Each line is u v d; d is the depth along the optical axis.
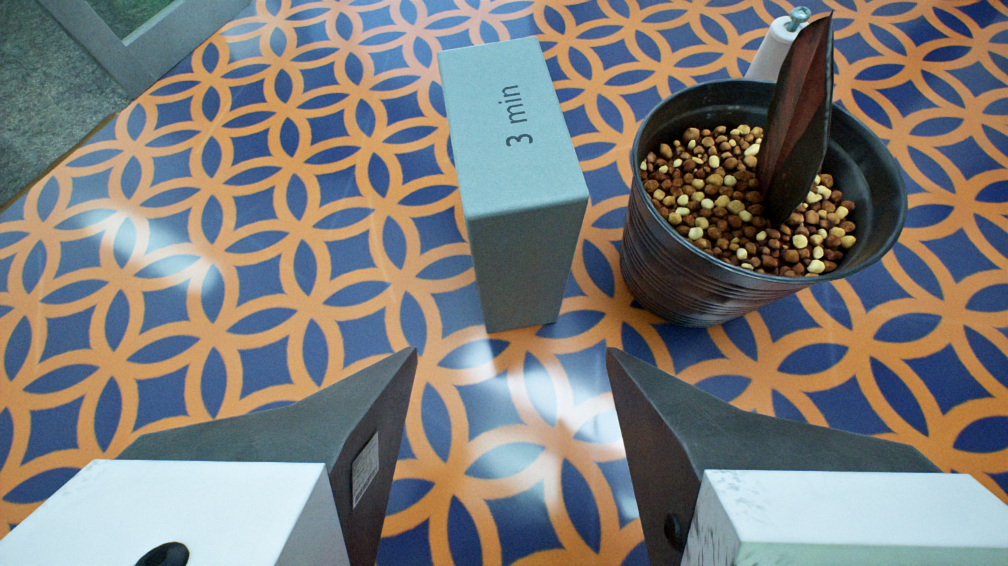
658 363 0.194
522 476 0.176
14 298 0.226
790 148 0.129
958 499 0.057
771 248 0.152
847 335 0.195
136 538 0.054
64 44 1.492
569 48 0.289
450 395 0.192
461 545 0.167
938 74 0.261
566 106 0.266
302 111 0.275
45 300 0.224
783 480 0.060
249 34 0.313
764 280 0.129
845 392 0.184
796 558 0.053
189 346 0.209
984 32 0.275
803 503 0.057
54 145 1.280
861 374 0.187
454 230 0.230
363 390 0.093
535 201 0.114
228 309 0.216
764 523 0.054
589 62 0.282
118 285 0.226
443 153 0.254
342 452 0.071
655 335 0.199
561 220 0.123
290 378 0.199
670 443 0.075
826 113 0.101
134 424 0.194
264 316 0.214
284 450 0.071
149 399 0.198
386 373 0.104
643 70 0.276
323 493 0.064
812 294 0.204
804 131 0.117
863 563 0.053
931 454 0.172
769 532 0.053
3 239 0.243
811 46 0.104
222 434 0.074
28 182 1.220
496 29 0.301
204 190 0.251
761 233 0.154
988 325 0.194
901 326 0.195
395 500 0.175
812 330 0.197
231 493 0.060
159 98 0.288
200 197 0.249
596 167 0.244
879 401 0.182
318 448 0.071
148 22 1.305
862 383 0.185
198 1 1.378
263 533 0.054
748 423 0.077
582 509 0.170
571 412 0.186
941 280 0.204
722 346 0.196
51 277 0.230
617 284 0.212
